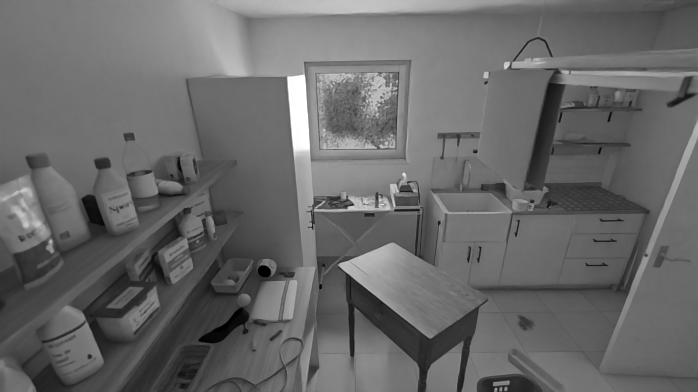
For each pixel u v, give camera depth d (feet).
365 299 6.996
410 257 7.636
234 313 5.123
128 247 3.108
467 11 8.687
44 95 3.122
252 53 9.611
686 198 5.954
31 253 2.456
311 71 10.018
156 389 4.118
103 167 3.061
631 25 9.278
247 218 6.841
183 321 5.462
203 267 4.640
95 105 3.739
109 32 3.968
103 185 3.071
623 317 7.114
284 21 9.281
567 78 3.385
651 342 7.280
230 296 6.047
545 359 8.176
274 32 9.391
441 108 10.202
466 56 9.615
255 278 6.558
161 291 4.118
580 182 11.105
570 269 10.194
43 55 3.117
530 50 9.544
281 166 6.391
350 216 11.692
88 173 3.629
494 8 8.301
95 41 3.750
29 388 2.315
